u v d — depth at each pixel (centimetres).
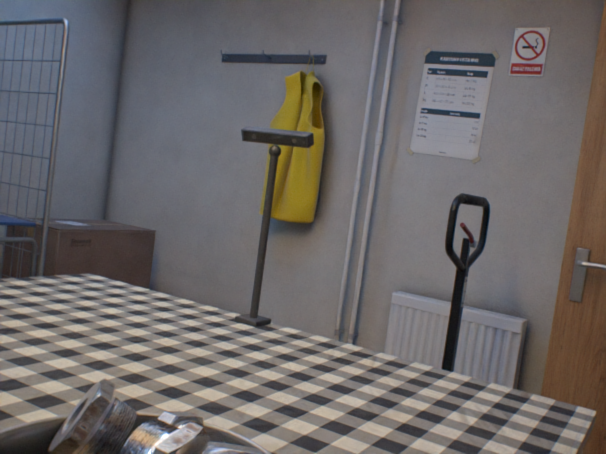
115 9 354.9
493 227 251.7
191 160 335.3
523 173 246.0
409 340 259.4
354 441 83.3
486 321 242.6
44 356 100.3
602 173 214.8
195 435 45.8
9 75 308.8
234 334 130.6
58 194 341.7
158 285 346.6
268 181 140.7
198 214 332.3
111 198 367.0
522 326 236.0
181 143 339.2
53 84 329.5
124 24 361.5
